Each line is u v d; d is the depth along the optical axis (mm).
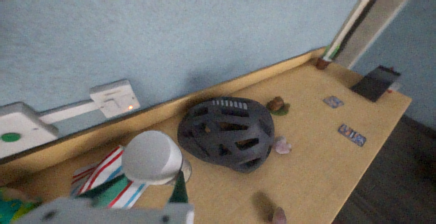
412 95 1789
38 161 364
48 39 259
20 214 288
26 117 284
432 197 1290
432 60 1584
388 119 636
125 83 363
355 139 538
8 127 276
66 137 379
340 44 2192
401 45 1722
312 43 880
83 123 391
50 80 296
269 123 362
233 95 660
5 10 216
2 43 234
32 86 286
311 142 517
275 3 509
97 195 138
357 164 472
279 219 316
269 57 707
